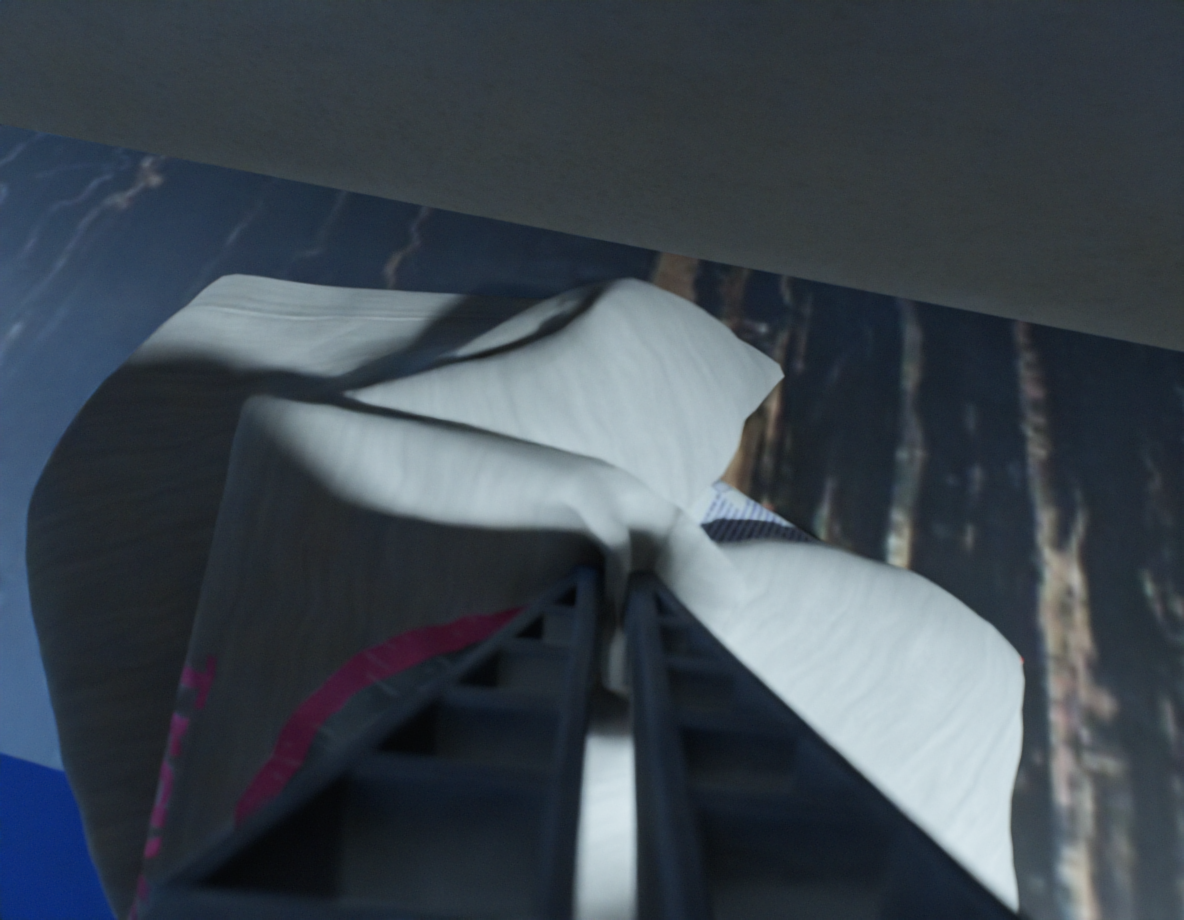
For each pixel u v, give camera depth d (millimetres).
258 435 138
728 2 255
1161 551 195
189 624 150
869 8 246
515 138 324
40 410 210
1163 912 156
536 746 81
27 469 201
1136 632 184
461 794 65
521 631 101
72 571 157
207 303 209
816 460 206
